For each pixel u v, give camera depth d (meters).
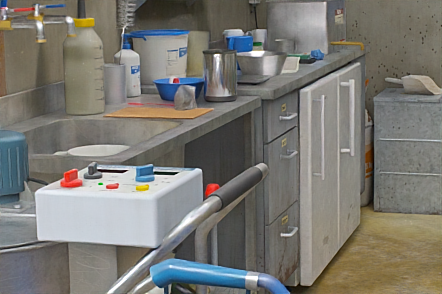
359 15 6.380
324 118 4.729
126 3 4.302
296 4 5.306
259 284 1.758
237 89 4.056
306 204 4.540
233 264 4.169
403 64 6.350
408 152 5.949
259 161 4.075
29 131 3.314
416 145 5.930
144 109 3.675
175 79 3.907
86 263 1.933
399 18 6.315
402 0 6.294
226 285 1.773
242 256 4.154
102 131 3.500
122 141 3.484
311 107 4.485
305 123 4.487
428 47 6.293
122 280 1.897
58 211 1.899
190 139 3.270
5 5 3.322
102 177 1.993
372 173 6.195
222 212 2.348
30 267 2.080
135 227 1.861
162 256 1.885
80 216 1.888
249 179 2.120
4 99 3.374
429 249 5.274
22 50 3.505
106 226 1.877
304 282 4.596
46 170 2.835
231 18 5.640
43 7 3.285
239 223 4.136
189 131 3.259
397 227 5.709
